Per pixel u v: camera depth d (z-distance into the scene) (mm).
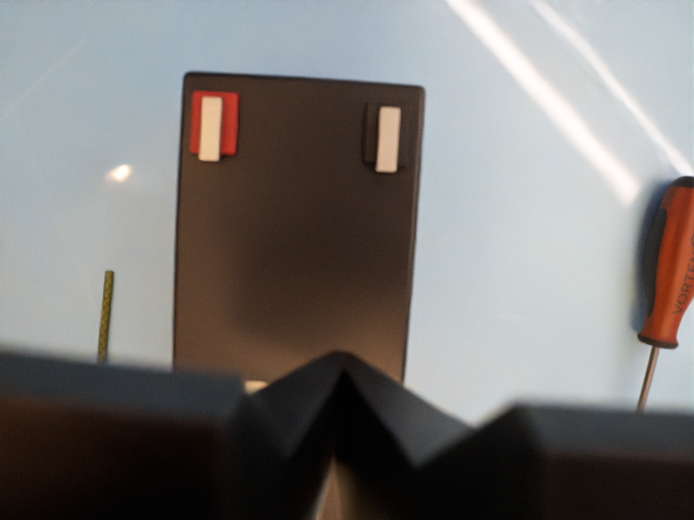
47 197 235
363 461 74
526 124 236
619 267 244
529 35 232
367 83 142
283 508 53
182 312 147
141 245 238
